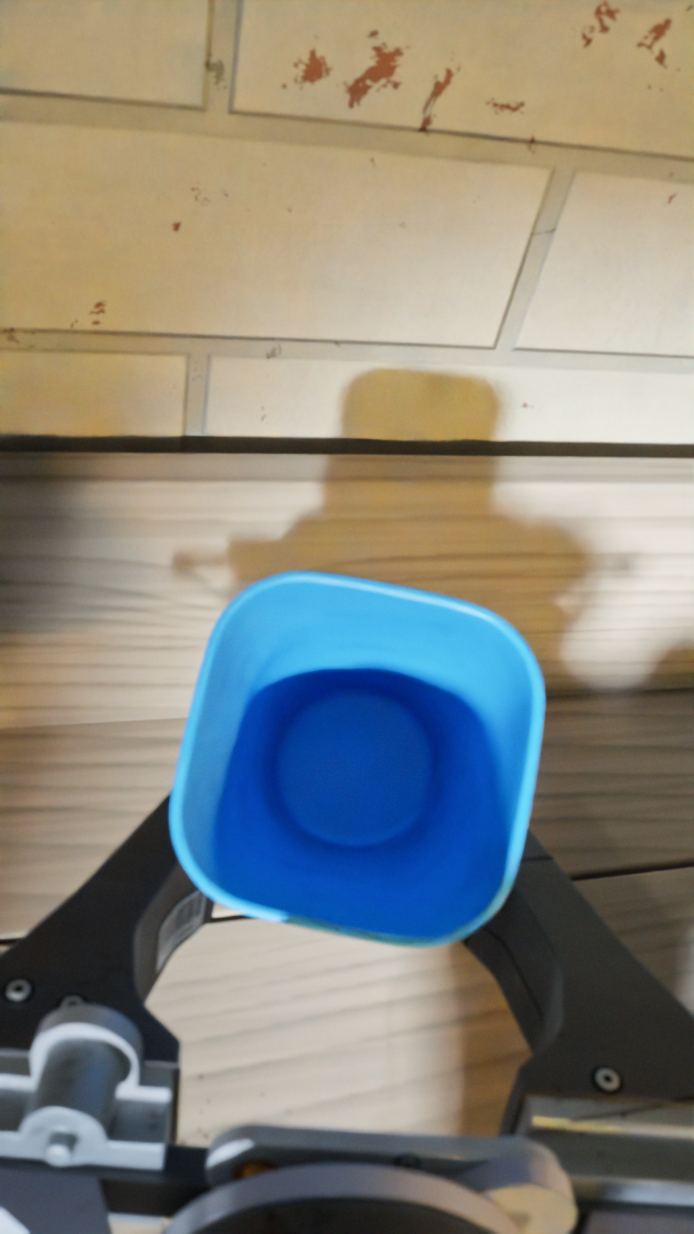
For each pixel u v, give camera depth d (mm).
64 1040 140
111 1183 140
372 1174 121
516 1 262
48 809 388
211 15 251
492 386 365
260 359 336
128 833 387
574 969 176
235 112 271
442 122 284
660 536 393
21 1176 138
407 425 372
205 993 350
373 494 344
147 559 347
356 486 340
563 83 282
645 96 289
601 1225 141
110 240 293
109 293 306
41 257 293
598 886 407
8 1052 148
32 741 407
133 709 415
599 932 185
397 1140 129
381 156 289
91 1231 132
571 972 175
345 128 280
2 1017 153
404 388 358
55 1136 130
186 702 418
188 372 335
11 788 391
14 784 392
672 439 405
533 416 381
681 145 304
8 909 358
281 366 340
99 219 287
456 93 279
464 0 260
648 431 399
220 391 343
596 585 410
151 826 199
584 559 395
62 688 395
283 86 268
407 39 265
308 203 296
